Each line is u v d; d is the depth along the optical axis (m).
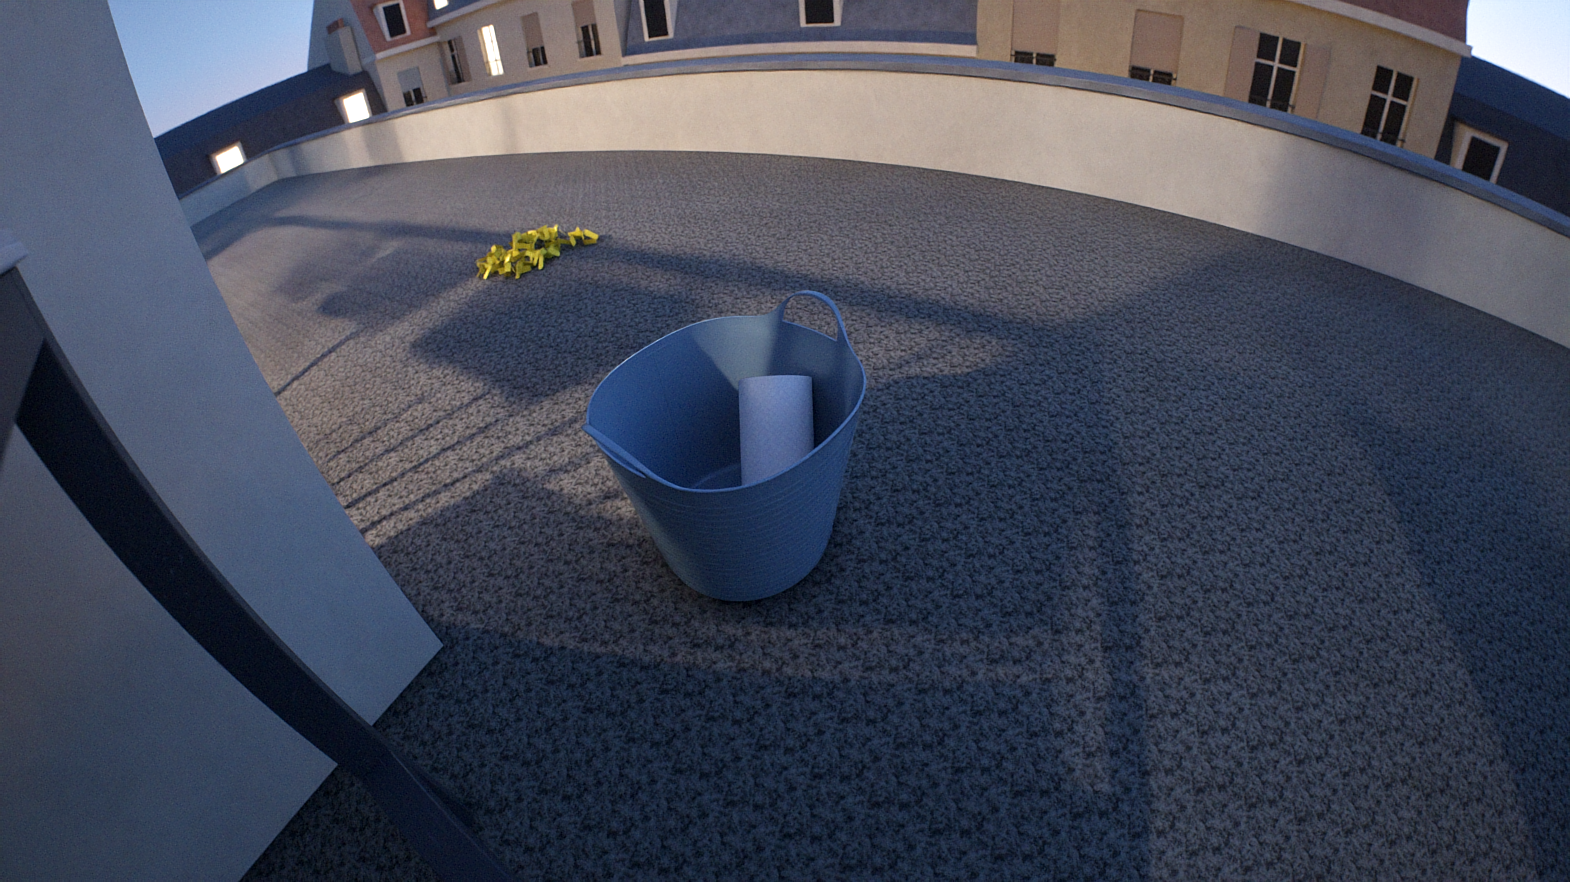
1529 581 0.589
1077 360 1.295
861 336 1.450
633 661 0.828
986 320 1.462
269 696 0.380
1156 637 0.748
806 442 0.909
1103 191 2.147
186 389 0.452
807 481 0.737
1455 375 1.085
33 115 0.246
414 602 0.930
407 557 1.013
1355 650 0.638
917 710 0.731
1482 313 1.330
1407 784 0.465
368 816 0.634
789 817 0.641
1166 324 1.388
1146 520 0.916
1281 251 1.732
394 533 1.065
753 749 0.714
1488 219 1.193
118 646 0.398
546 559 0.992
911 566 0.915
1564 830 0.289
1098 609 0.803
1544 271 1.089
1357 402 1.064
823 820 0.634
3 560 0.280
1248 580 0.784
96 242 0.335
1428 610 0.639
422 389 1.480
